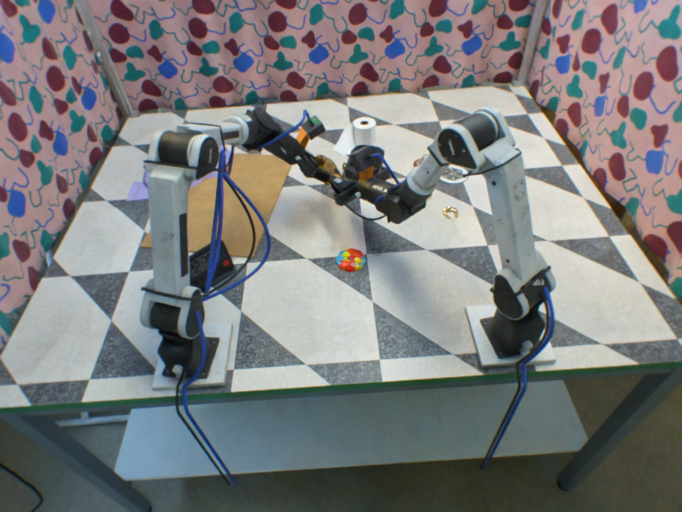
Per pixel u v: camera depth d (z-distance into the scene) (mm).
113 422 1646
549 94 1436
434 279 997
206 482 1494
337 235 1113
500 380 873
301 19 1418
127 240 1150
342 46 1472
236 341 918
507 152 680
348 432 1344
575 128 1296
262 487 1472
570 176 1213
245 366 877
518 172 680
